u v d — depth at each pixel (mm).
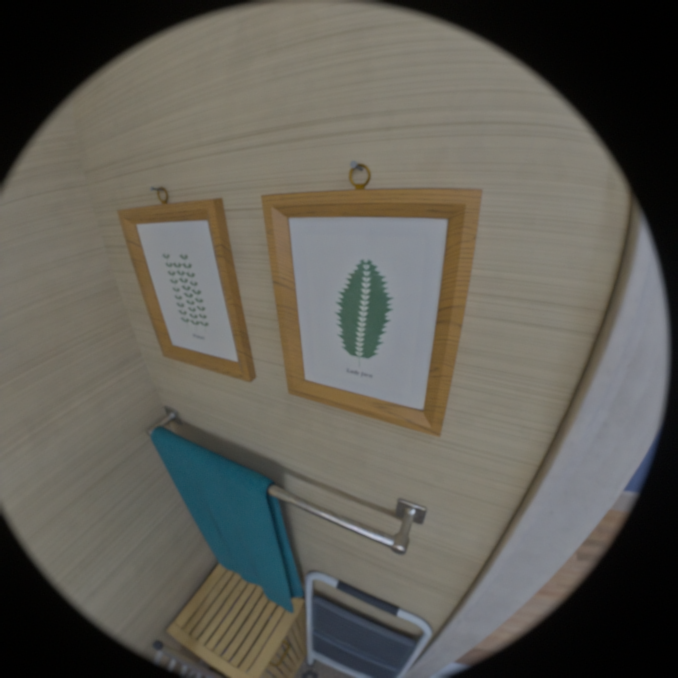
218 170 389
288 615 934
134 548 782
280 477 686
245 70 309
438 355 352
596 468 314
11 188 414
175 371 686
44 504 555
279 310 429
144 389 749
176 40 320
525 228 265
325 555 782
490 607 538
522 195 253
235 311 474
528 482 387
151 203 476
